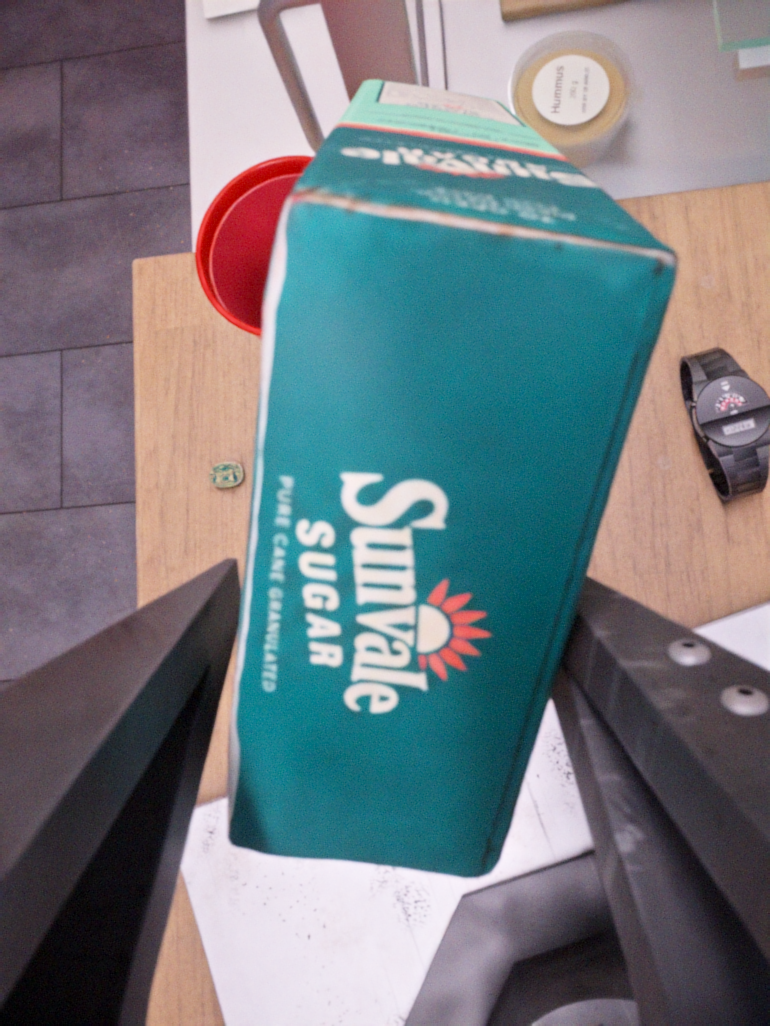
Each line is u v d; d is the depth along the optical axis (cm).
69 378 160.0
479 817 11.6
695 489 51.5
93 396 158.8
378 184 8.6
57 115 169.1
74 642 152.0
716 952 9.3
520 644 10.2
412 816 11.7
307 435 8.9
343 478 9.1
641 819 10.3
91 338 160.6
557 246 8.0
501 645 10.2
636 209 54.7
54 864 7.2
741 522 50.9
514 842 48.7
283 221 8.2
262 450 9.1
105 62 169.5
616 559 51.5
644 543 51.5
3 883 6.4
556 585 9.8
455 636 10.1
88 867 10.0
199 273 42.1
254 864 50.4
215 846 50.9
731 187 54.1
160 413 57.0
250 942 49.8
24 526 156.7
